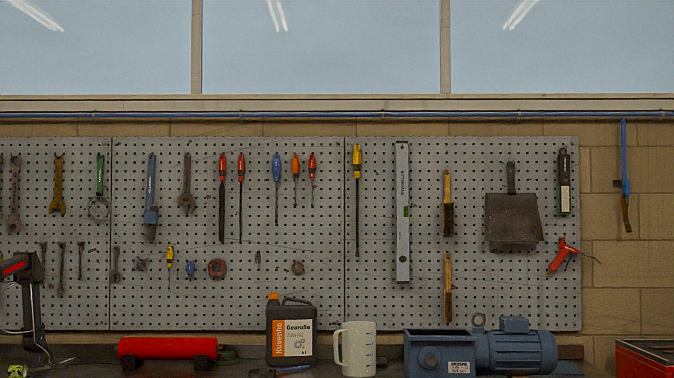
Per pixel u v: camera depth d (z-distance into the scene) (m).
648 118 3.024
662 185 3.010
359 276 2.988
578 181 2.994
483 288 3.001
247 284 2.993
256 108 3.026
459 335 2.667
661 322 2.984
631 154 3.018
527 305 2.973
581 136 3.024
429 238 2.991
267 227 3.002
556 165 2.998
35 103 3.040
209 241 3.003
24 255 2.675
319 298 2.986
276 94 3.025
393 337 2.996
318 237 2.998
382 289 2.984
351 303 2.983
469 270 2.983
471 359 2.505
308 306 2.869
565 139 3.003
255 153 3.017
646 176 3.013
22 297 2.720
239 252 3.001
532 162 3.000
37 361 2.741
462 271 2.983
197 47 3.165
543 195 2.993
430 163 3.006
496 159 3.003
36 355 2.740
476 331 2.581
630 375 2.757
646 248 2.999
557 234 2.985
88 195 3.019
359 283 2.987
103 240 3.009
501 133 3.029
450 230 2.943
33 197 3.021
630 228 2.911
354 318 2.980
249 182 3.012
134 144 3.048
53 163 3.027
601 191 3.013
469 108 3.014
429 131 3.034
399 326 2.976
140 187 3.017
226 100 3.030
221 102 3.029
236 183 3.013
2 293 3.005
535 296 2.974
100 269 3.004
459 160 3.005
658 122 3.023
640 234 3.002
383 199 3.001
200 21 3.178
